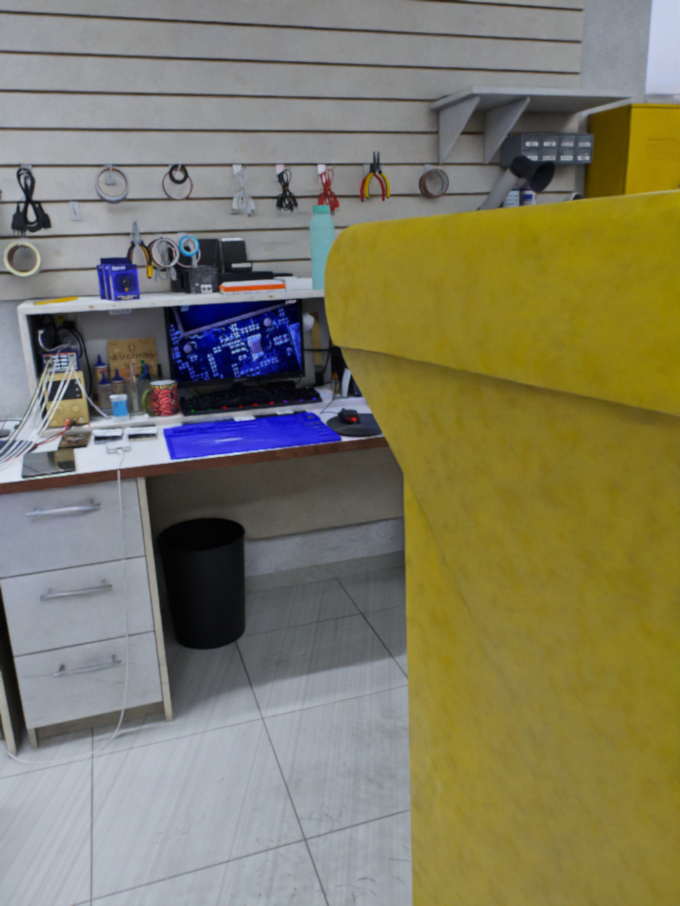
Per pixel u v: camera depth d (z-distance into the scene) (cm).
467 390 65.4
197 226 233.2
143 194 225.8
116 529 184.2
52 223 220.1
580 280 49.2
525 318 54.7
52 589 183.1
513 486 61.7
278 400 227.0
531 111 257.2
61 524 179.6
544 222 51.7
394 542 289.0
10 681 195.6
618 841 57.0
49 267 222.9
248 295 214.7
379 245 72.1
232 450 187.7
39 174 215.6
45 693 189.7
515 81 253.5
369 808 170.2
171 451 188.3
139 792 177.6
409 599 85.3
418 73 242.4
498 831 75.9
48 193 217.6
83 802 175.1
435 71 244.0
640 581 50.7
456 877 85.8
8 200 214.9
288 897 148.0
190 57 220.3
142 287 232.8
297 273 247.2
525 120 258.3
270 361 238.9
